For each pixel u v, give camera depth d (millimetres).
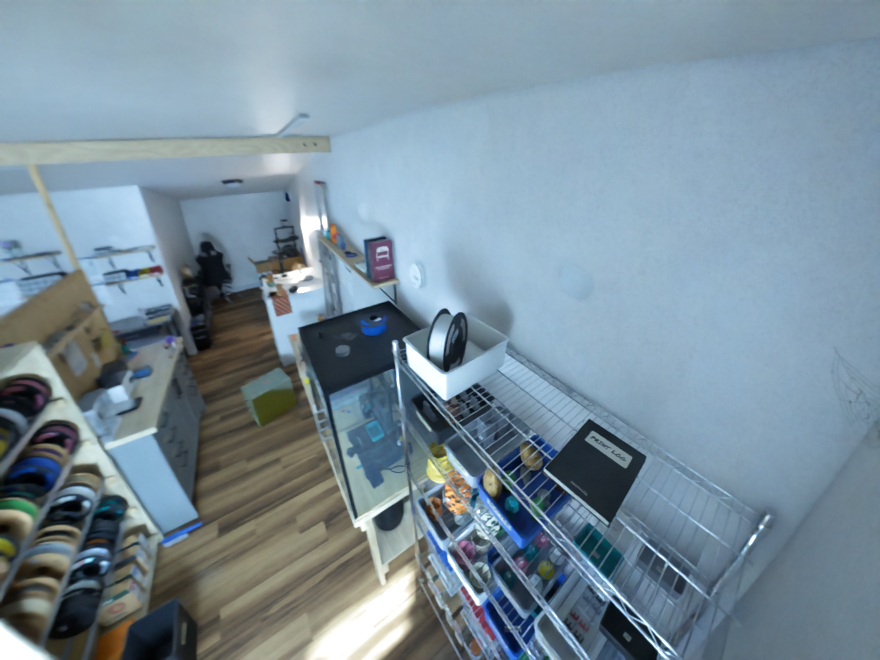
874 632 272
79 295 2161
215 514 2277
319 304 4193
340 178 2665
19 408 1210
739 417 621
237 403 3424
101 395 1729
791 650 392
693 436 715
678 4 372
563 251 932
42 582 1112
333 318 1792
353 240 2705
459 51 621
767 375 564
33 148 1543
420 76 819
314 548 2136
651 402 794
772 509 586
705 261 620
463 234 1334
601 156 760
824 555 427
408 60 680
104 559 1476
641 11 402
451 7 431
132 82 687
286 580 1934
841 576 364
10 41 411
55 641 1244
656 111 628
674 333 708
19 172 2045
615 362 864
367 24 484
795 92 444
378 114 1504
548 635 870
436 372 933
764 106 481
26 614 1004
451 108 1201
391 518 2030
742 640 559
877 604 285
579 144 802
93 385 2089
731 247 574
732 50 479
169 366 2475
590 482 683
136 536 1794
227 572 1932
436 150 1357
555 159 876
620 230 767
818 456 515
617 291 813
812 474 527
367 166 2073
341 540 2205
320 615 1781
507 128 994
